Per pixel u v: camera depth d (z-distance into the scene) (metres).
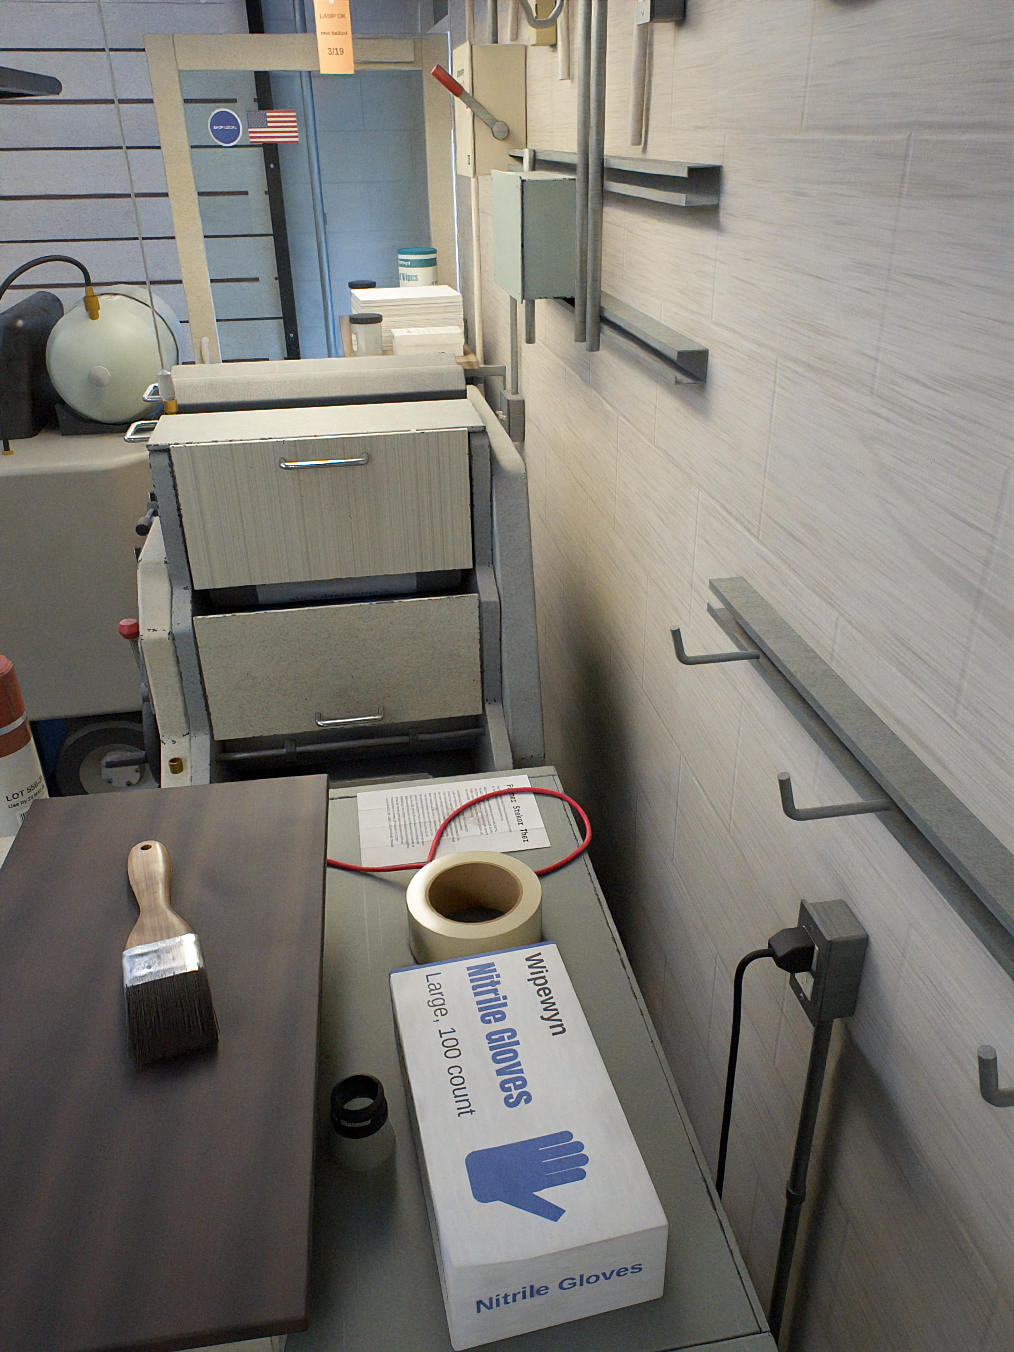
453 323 2.884
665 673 1.575
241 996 0.683
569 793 2.440
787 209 1.020
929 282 0.793
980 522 0.757
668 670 1.558
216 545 1.561
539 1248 0.563
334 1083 0.745
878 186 0.852
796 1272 1.271
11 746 0.911
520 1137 0.626
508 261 1.789
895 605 0.886
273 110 3.245
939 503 0.807
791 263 1.022
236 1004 0.677
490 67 2.147
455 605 1.611
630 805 1.869
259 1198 0.554
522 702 1.675
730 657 1.083
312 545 1.587
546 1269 0.567
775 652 1.049
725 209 1.175
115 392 2.701
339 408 1.671
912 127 0.797
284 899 0.768
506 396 2.545
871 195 0.864
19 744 0.918
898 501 0.866
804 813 0.833
